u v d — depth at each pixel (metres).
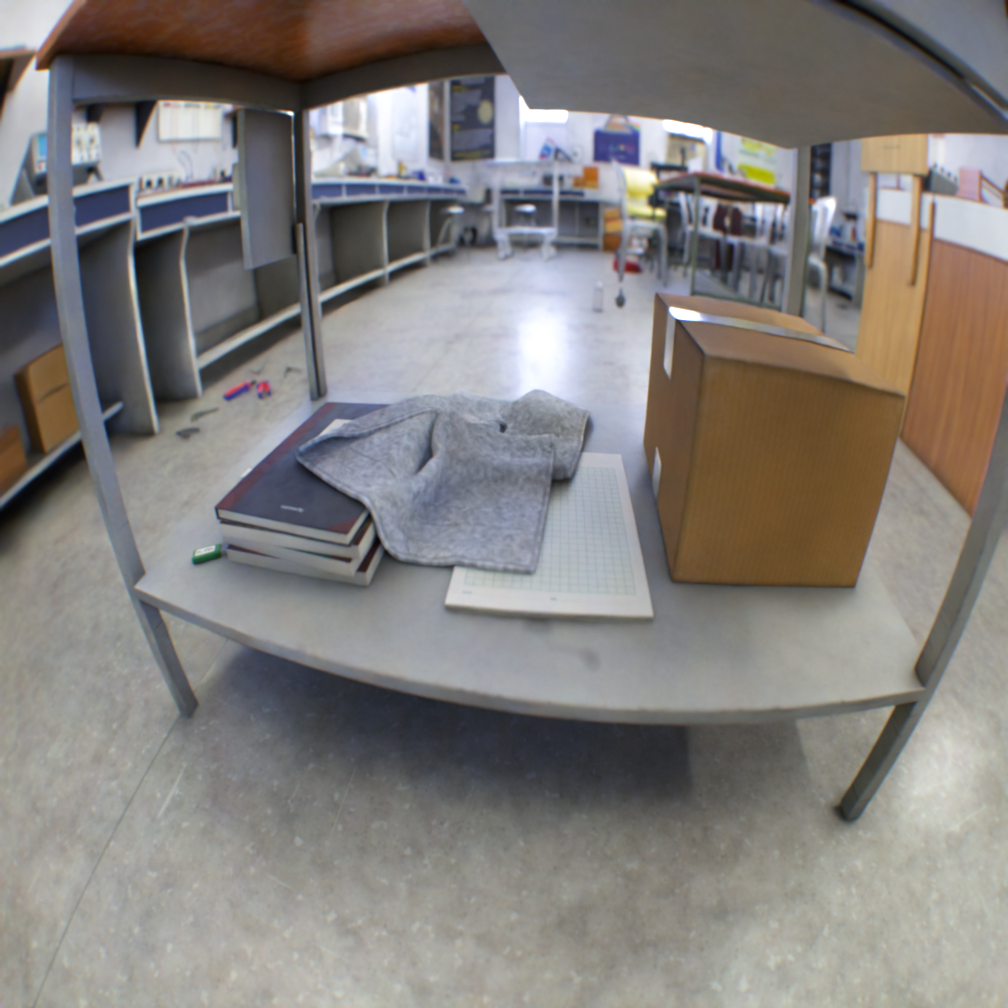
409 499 0.517
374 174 3.361
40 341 1.028
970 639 0.561
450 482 0.607
